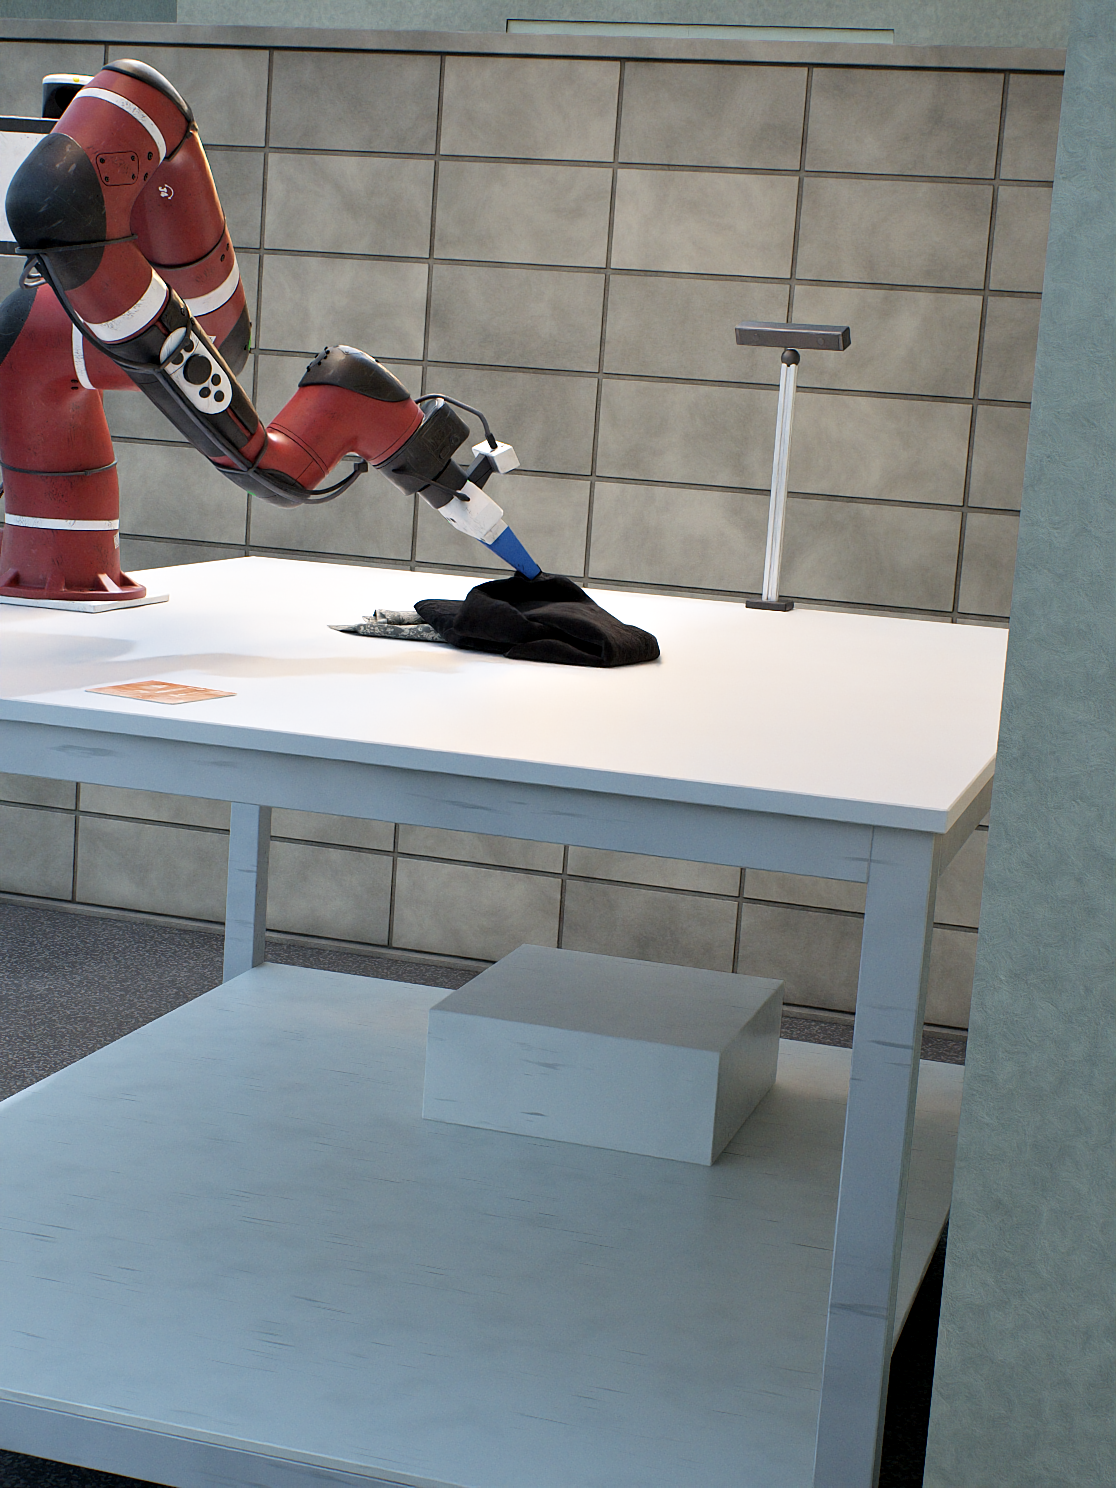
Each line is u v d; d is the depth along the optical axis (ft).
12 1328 7.572
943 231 14.293
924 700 8.193
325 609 9.793
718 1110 9.626
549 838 6.393
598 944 15.535
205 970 15.246
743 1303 8.202
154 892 16.429
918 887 6.112
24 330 8.852
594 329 14.996
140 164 7.617
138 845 16.416
